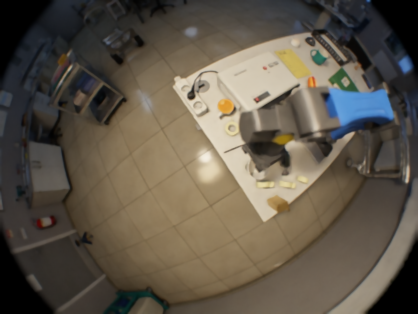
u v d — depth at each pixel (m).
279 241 1.188
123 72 1.495
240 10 1.482
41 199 0.816
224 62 0.591
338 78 0.504
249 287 1.080
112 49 1.151
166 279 1.228
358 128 0.221
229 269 1.198
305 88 0.155
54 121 1.454
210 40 1.435
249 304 0.810
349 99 0.126
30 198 0.581
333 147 0.519
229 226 1.246
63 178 1.272
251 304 0.798
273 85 0.466
